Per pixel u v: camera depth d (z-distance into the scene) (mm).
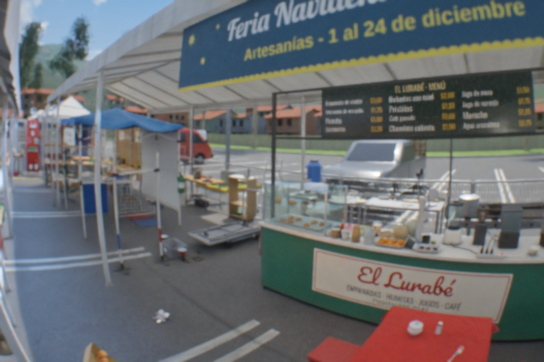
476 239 1966
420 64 3921
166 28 1756
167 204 5677
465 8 740
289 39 1163
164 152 5870
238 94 6688
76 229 4020
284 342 1979
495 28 679
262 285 3057
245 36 1331
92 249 3405
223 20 1454
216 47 1464
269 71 1214
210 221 5781
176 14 1688
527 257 1450
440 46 789
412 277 2024
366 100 2764
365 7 962
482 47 705
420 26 833
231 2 2112
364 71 4509
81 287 2303
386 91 2642
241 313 2453
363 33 960
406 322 1317
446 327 1165
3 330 609
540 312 1205
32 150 7534
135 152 7592
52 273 2360
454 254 1875
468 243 2037
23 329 1176
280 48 1188
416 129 2424
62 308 1781
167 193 5694
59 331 1421
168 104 9073
